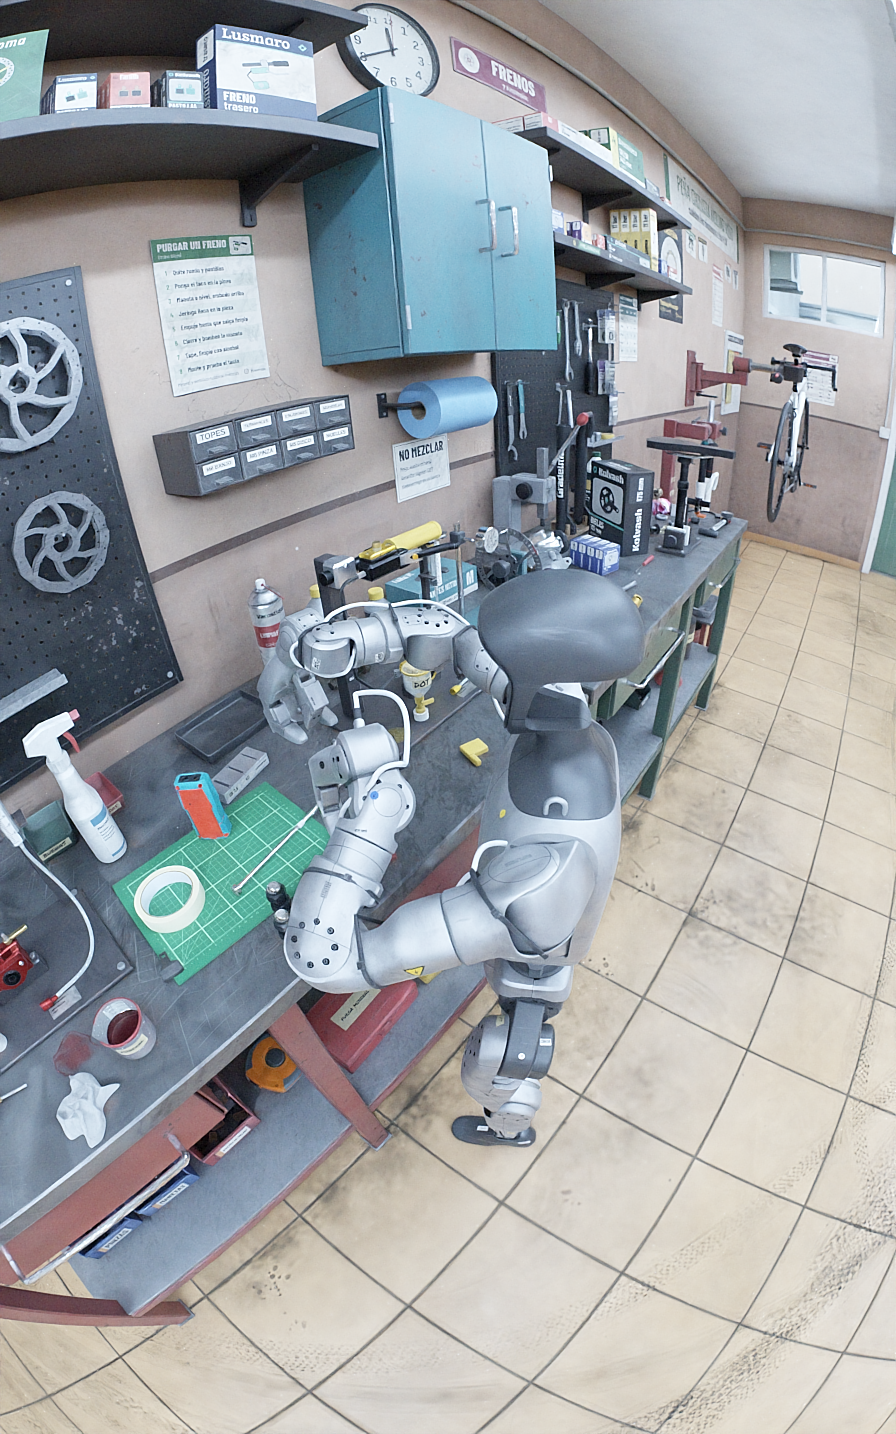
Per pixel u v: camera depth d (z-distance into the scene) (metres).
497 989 0.740
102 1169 0.422
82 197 0.500
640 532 1.557
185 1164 0.487
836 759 2.073
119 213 0.562
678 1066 1.211
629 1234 0.879
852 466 3.404
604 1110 1.149
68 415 0.635
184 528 0.928
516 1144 1.081
